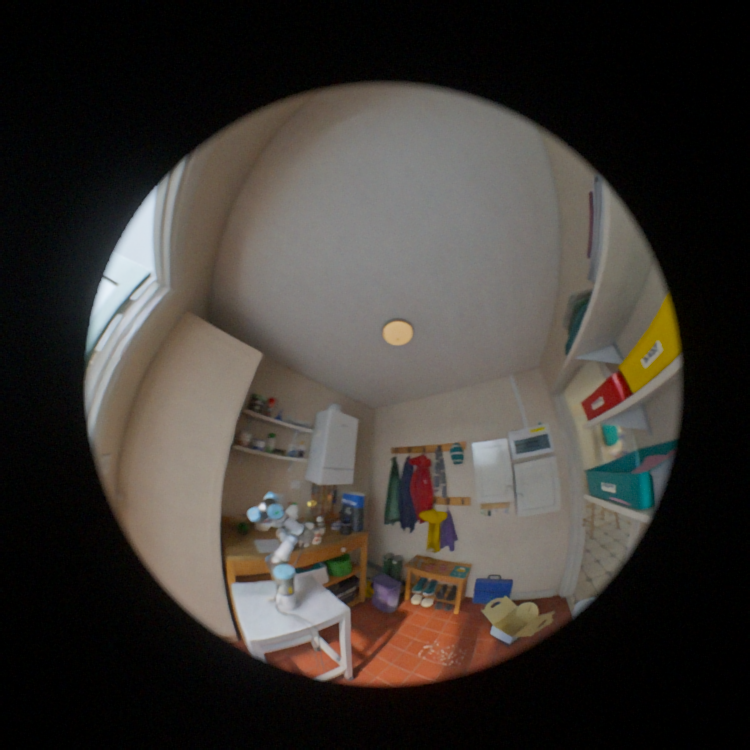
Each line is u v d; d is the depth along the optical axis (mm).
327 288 783
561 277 486
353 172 299
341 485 1641
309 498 1290
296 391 1537
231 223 357
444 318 942
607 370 335
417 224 487
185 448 412
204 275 475
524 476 959
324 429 1437
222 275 585
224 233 384
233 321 923
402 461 1867
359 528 1125
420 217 459
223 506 677
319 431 1477
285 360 1416
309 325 1030
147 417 267
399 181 334
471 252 559
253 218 380
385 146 208
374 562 1392
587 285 321
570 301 354
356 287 784
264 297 789
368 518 1762
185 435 429
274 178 254
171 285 263
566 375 771
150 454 239
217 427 586
